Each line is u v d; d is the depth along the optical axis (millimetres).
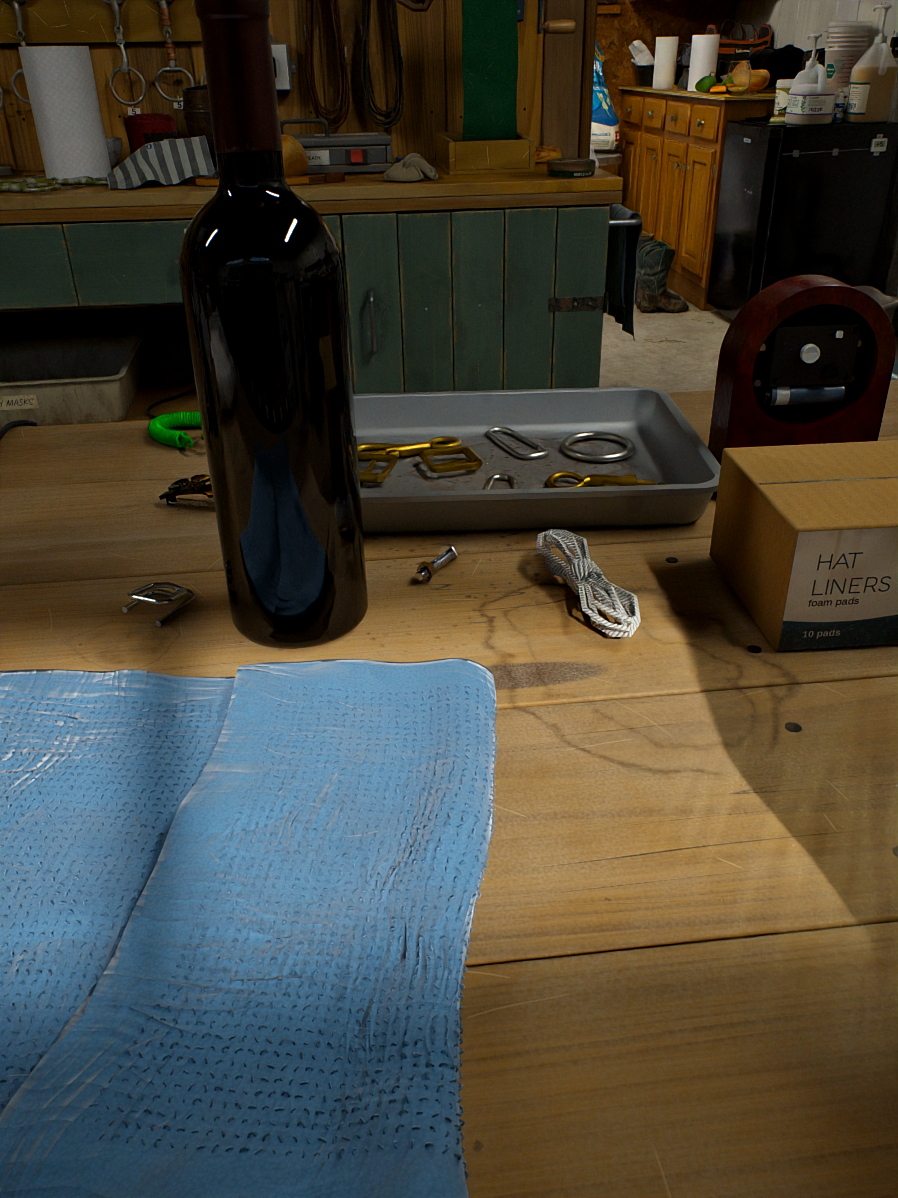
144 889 344
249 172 406
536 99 2188
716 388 660
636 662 487
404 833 367
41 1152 263
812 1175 265
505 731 439
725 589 552
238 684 450
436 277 1869
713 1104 283
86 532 633
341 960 318
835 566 468
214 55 387
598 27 5300
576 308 1929
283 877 351
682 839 377
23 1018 306
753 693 462
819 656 489
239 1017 300
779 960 327
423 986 300
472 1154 271
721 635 508
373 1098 272
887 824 383
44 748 428
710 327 4228
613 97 5479
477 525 614
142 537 625
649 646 500
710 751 424
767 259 3926
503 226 1837
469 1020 308
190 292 420
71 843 374
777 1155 270
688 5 5300
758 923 341
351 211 1791
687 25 5346
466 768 389
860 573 471
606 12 5239
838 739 430
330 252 424
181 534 628
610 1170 267
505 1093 287
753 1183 263
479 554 596
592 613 500
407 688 451
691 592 549
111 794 400
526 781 409
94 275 1797
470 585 561
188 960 319
